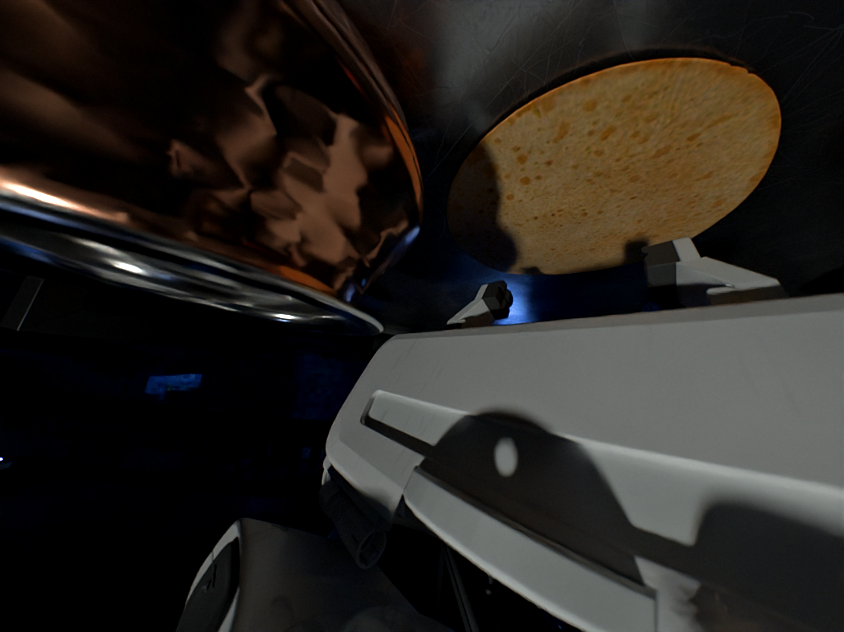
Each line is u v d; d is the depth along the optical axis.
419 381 0.089
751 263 0.162
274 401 4.321
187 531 1.446
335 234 0.060
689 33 0.057
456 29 0.066
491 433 0.059
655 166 0.099
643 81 0.068
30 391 1.765
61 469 1.453
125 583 0.960
